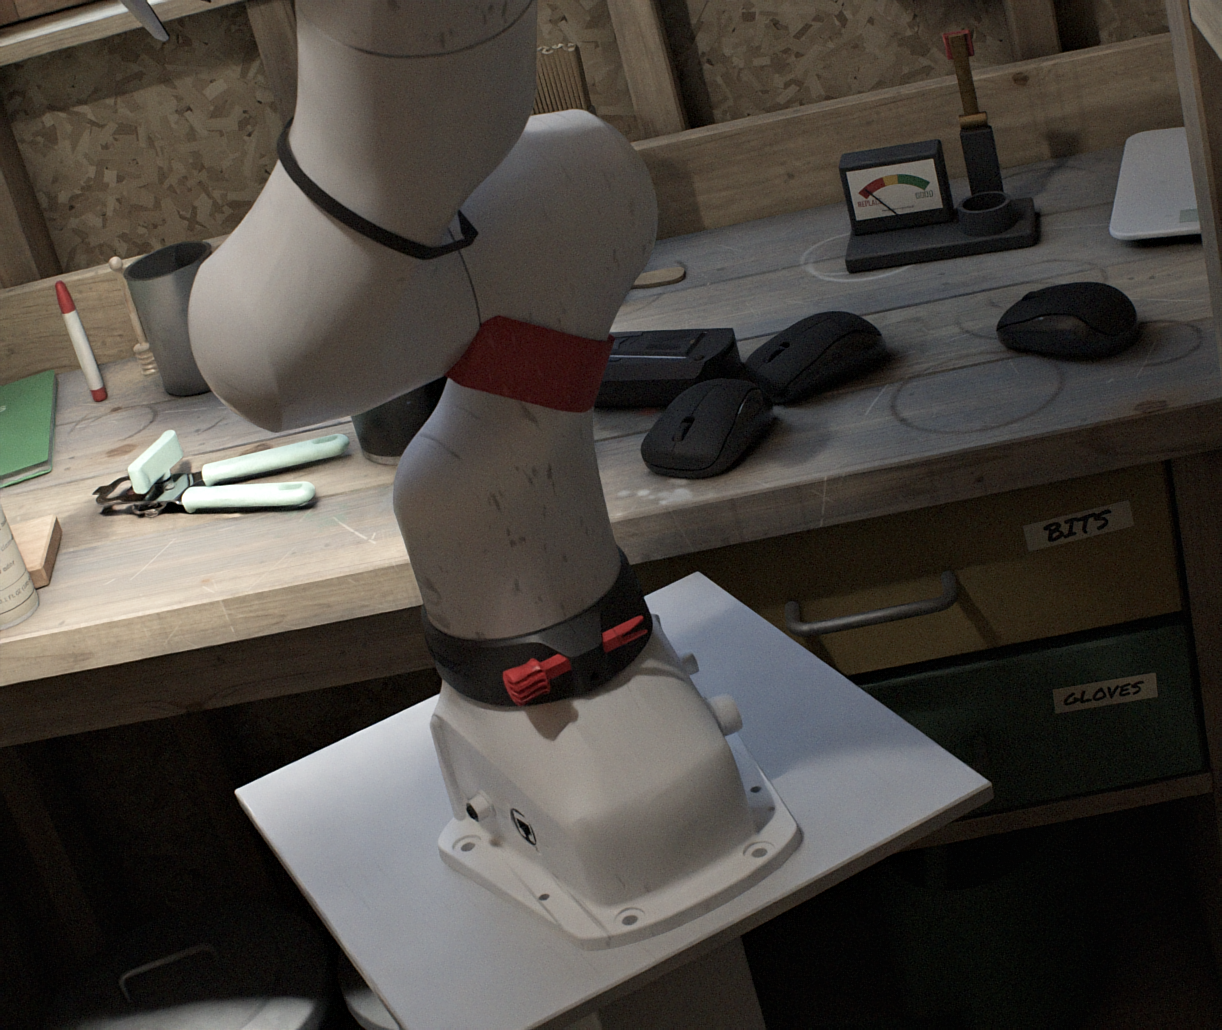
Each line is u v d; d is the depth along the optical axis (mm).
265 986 1990
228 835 2288
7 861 2269
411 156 1012
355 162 1022
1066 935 1839
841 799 1234
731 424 1526
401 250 1048
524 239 1115
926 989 1839
